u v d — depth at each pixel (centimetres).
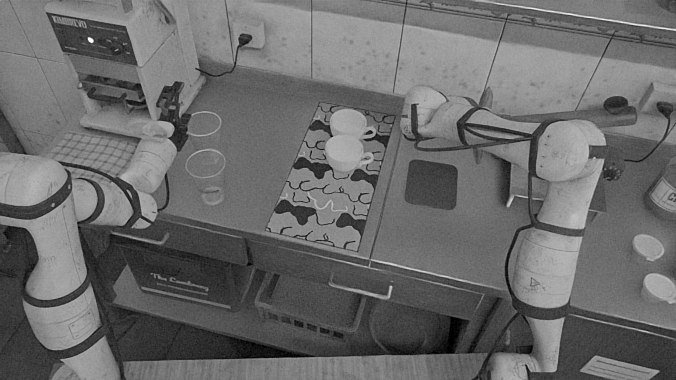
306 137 148.2
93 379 81.8
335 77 153.4
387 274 124.6
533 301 83.6
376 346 180.3
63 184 65.5
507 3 102.1
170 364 121.7
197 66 157.8
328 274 131.5
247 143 146.2
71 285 71.5
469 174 140.4
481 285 117.9
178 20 140.7
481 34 131.7
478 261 122.0
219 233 130.4
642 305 115.3
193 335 199.4
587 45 126.8
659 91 126.8
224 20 148.6
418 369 122.4
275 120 152.8
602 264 122.3
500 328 129.5
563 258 80.9
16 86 194.2
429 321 183.5
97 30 122.9
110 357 85.6
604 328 118.2
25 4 163.3
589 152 75.1
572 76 133.8
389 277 125.3
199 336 199.2
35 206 61.4
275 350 196.3
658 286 113.8
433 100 99.7
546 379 87.2
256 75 158.6
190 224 130.3
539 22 125.3
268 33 148.0
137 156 101.1
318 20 140.7
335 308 189.2
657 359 121.9
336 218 129.2
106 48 126.5
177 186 135.0
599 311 114.1
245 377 120.1
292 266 133.1
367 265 123.6
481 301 127.0
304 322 171.9
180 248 141.2
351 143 140.3
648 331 114.4
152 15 127.8
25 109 203.2
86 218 80.3
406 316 187.9
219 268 164.9
